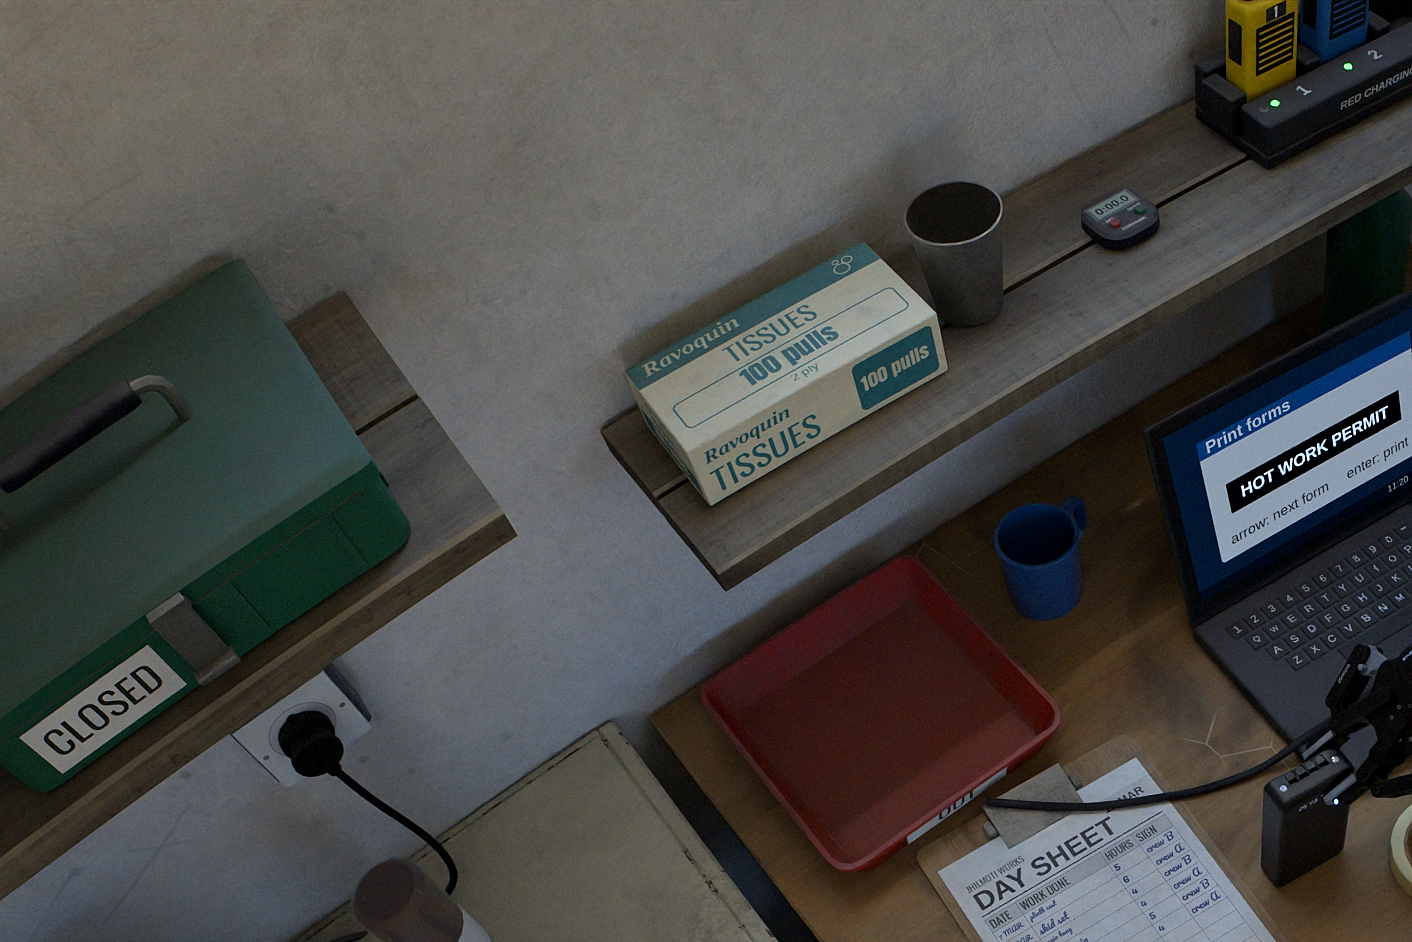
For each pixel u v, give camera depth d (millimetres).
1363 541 1513
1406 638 1463
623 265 1074
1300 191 1267
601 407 1158
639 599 1344
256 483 760
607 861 1361
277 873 1264
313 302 923
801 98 1068
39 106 708
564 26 901
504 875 1357
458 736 1307
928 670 1473
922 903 1372
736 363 1108
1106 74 1245
